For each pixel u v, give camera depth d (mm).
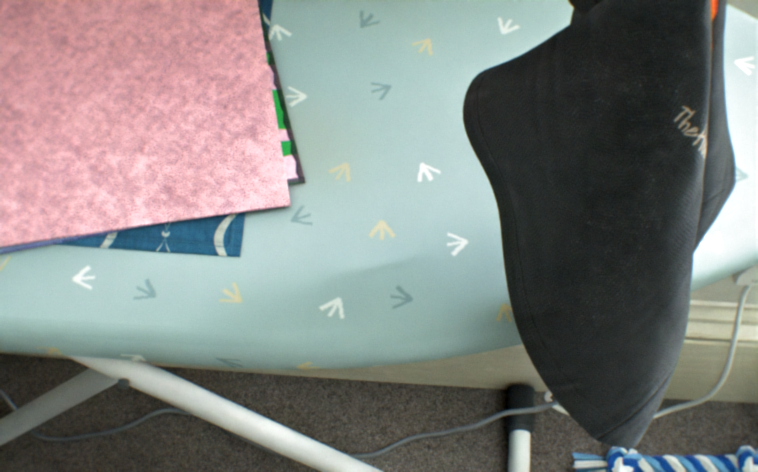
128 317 781
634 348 703
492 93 688
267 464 1642
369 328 780
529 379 1663
